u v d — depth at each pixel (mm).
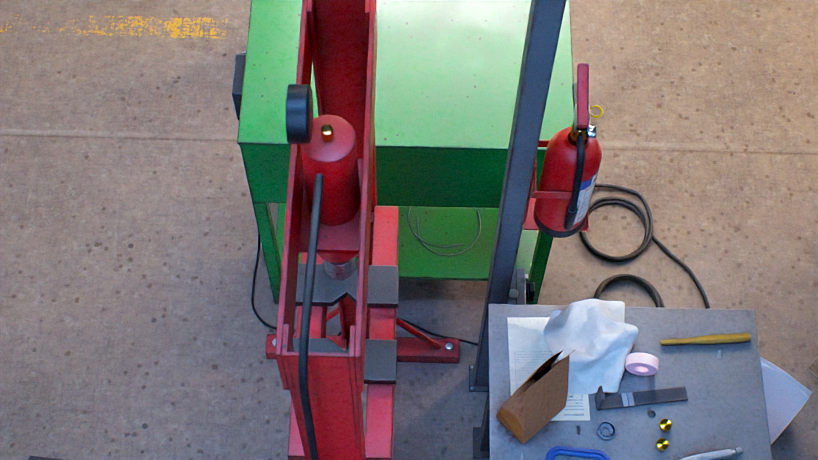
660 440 2557
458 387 3485
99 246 3677
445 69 2890
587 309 2699
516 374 2634
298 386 1909
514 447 2559
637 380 2632
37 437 3400
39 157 3818
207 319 3572
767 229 3737
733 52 4043
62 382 3475
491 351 2658
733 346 2672
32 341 3532
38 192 3760
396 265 2619
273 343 3473
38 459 2130
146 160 3819
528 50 2048
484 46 2923
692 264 3678
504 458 2547
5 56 3994
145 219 3722
